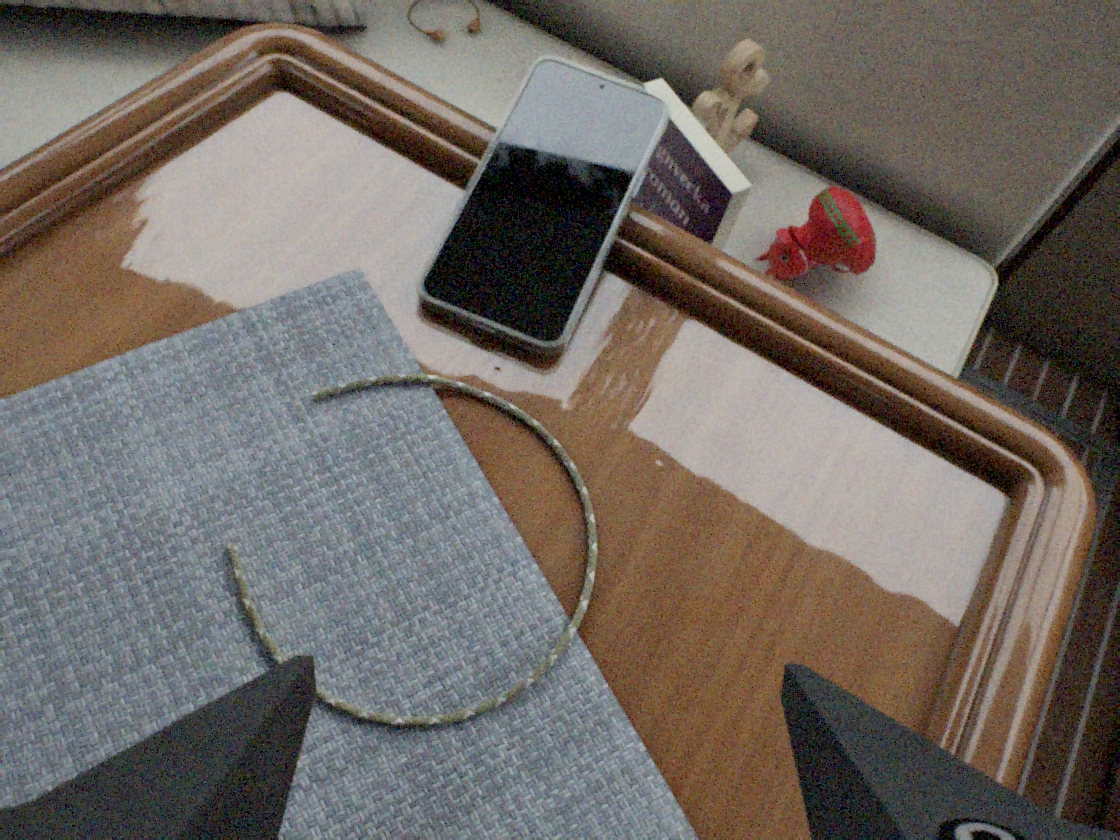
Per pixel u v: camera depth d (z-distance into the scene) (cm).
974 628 38.6
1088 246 148.8
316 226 45.0
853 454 42.8
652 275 45.4
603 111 46.5
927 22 74.9
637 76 94.9
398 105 47.8
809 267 77.2
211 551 36.3
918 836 8.6
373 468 39.0
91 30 83.9
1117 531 153.4
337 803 32.6
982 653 37.7
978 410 43.2
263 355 40.8
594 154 45.6
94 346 40.2
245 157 46.4
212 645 34.6
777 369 44.6
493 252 43.5
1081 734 135.6
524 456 40.5
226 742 10.3
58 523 36.1
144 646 34.3
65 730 32.6
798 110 87.0
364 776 33.2
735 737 35.8
